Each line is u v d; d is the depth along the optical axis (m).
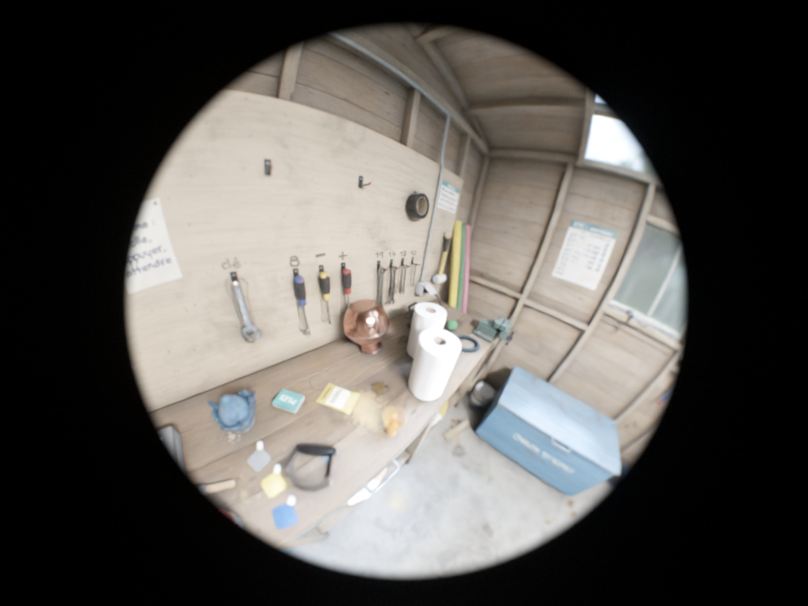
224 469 0.275
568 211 0.927
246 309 0.445
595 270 0.903
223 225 0.349
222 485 0.237
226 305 0.423
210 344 0.416
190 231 0.295
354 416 0.504
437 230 1.025
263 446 0.363
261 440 0.374
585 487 0.657
